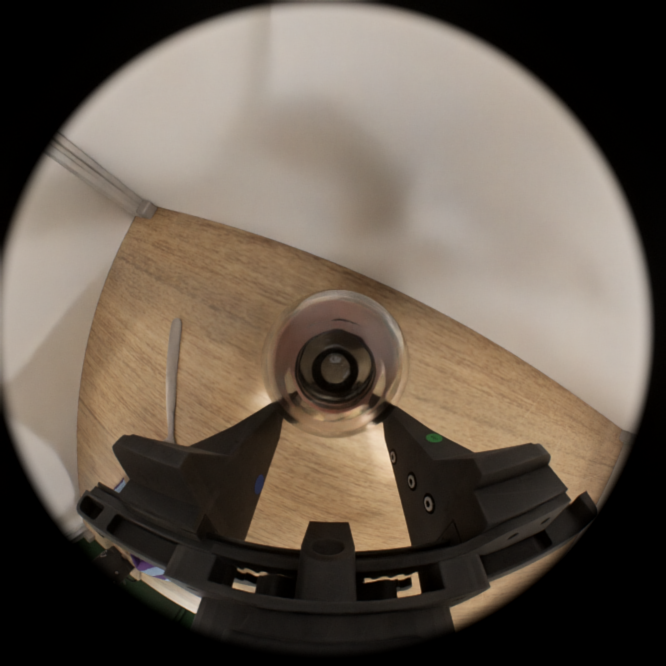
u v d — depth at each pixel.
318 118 0.056
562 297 0.072
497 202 0.056
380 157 0.066
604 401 0.128
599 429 0.164
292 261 0.203
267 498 0.187
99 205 0.160
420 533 0.059
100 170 0.127
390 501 0.181
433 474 0.060
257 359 0.198
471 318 0.167
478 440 0.181
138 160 0.110
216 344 0.201
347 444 0.189
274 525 0.184
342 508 0.183
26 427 0.114
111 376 0.206
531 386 0.181
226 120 0.065
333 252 0.178
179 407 0.199
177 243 0.212
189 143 0.085
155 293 0.209
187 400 0.199
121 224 0.205
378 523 0.179
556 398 0.177
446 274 0.126
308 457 0.189
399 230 0.108
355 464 0.187
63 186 0.104
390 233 0.115
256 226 0.186
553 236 0.050
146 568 0.131
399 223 0.102
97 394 0.206
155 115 0.062
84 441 0.203
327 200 0.109
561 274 0.062
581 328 0.078
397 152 0.060
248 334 0.200
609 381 0.093
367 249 0.147
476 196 0.060
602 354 0.078
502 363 0.186
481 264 0.096
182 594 0.174
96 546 0.371
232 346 0.200
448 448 0.067
